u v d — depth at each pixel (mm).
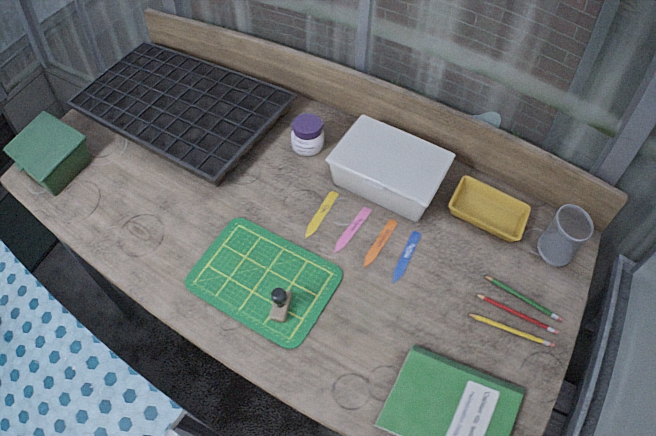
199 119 951
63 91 1985
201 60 1075
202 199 882
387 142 864
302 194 889
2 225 1874
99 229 839
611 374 734
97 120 962
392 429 620
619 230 1885
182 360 1554
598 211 805
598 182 762
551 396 648
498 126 2061
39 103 2005
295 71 1006
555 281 775
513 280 779
